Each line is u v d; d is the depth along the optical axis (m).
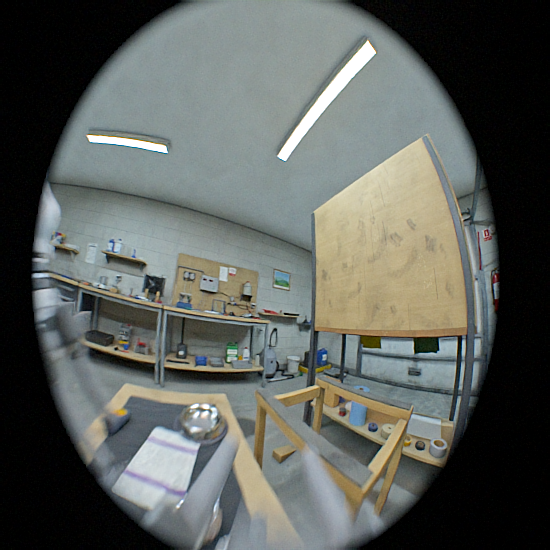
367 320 0.879
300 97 0.925
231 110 1.070
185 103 0.945
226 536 0.116
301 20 0.409
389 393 1.596
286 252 3.471
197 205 2.456
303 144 1.350
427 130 0.686
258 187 2.033
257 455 0.637
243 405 1.591
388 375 1.942
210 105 1.006
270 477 0.683
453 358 0.992
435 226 0.502
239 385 2.123
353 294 1.017
